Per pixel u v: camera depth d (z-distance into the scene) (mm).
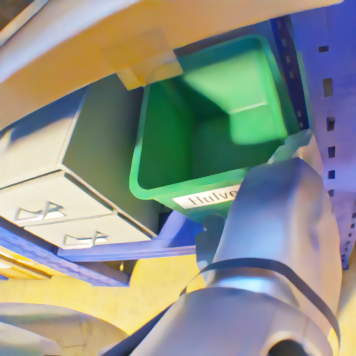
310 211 100
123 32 66
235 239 100
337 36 182
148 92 603
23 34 110
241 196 118
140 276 1008
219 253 102
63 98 530
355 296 668
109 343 421
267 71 542
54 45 69
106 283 1011
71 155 429
